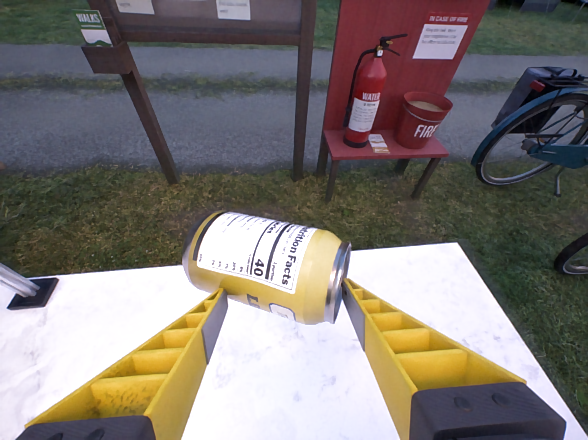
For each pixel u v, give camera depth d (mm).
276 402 402
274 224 173
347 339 469
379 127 1687
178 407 95
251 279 158
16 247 1438
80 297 498
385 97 1534
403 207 1803
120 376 102
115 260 1416
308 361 442
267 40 1235
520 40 5206
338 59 1347
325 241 156
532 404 73
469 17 1264
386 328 126
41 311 477
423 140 1500
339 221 1688
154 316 480
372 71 1229
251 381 419
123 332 459
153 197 1749
